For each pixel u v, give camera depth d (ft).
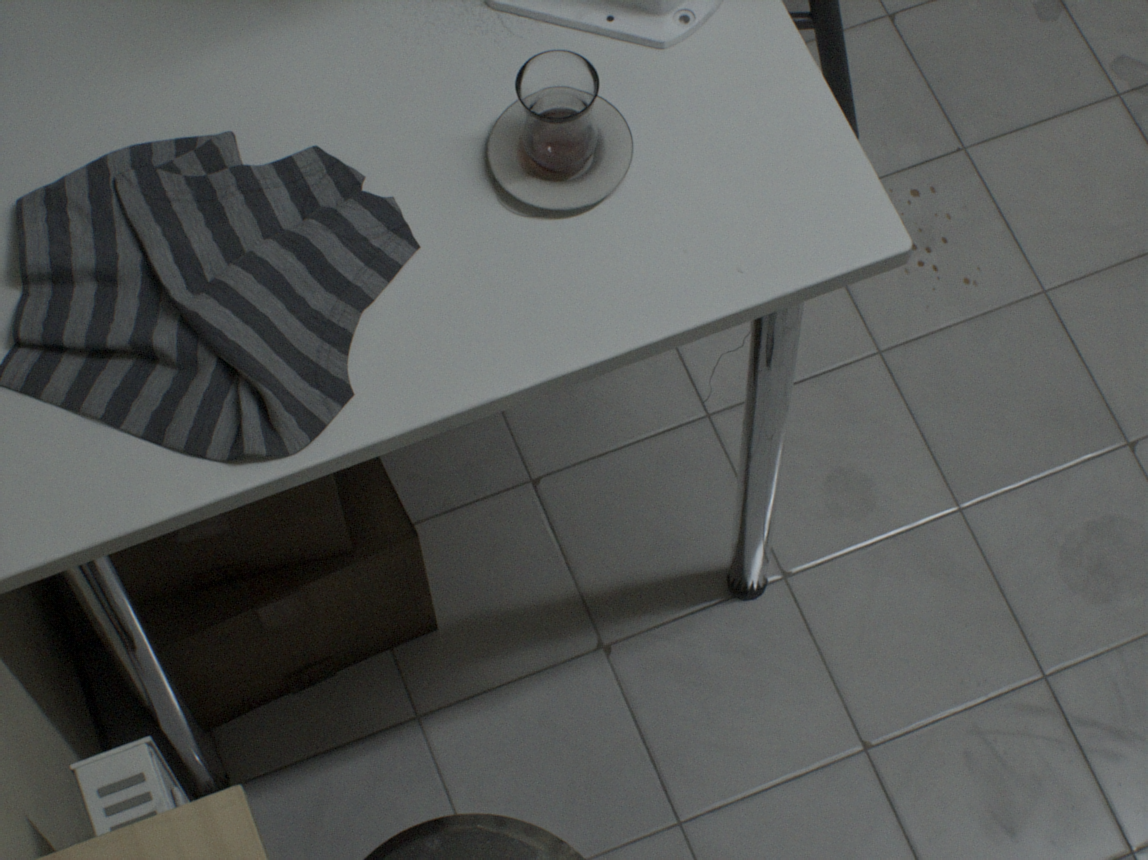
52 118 5.734
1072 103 8.592
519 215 5.582
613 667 7.647
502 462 7.980
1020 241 8.332
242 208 5.562
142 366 5.410
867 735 7.527
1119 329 8.168
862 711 7.564
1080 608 7.707
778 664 7.641
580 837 7.394
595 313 5.461
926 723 7.541
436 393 5.376
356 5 5.866
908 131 8.545
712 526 7.862
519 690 7.617
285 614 7.043
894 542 7.825
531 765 7.503
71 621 7.747
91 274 5.488
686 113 5.703
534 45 5.801
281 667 7.401
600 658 7.661
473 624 7.721
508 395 5.380
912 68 8.669
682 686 7.613
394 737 7.552
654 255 5.527
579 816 7.425
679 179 5.619
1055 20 8.760
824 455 7.971
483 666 7.656
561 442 8.010
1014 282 8.258
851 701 7.580
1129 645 7.645
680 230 5.556
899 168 8.475
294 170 5.641
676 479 7.941
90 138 5.705
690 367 8.129
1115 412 8.025
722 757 7.504
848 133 5.670
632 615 7.726
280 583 6.943
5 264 5.550
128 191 5.594
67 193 5.583
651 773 7.485
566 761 7.507
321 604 7.129
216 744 7.550
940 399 8.058
